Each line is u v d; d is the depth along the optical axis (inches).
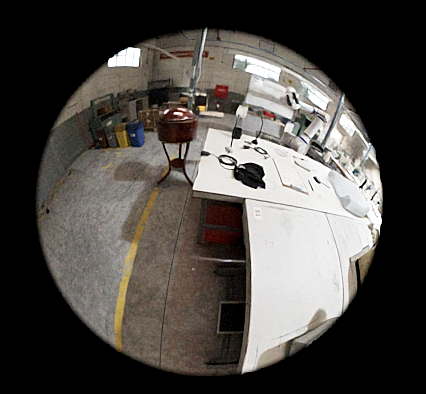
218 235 40.72
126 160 73.39
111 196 53.08
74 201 45.97
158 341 19.93
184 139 41.79
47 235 25.92
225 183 22.62
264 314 9.44
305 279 12.02
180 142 42.06
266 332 7.75
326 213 21.13
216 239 44.20
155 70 131.83
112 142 79.86
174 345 20.03
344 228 18.90
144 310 26.82
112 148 84.27
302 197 23.73
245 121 98.09
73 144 63.16
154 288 32.75
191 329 25.35
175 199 57.35
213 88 170.79
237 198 21.14
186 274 37.82
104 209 47.71
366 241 16.35
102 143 79.04
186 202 57.07
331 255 14.32
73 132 56.78
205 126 128.88
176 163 57.04
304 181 28.47
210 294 34.29
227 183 22.69
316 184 29.24
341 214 22.46
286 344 5.78
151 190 58.96
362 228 20.06
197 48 37.26
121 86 91.55
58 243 28.11
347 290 8.64
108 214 46.59
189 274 37.97
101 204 49.03
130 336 18.07
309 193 25.34
